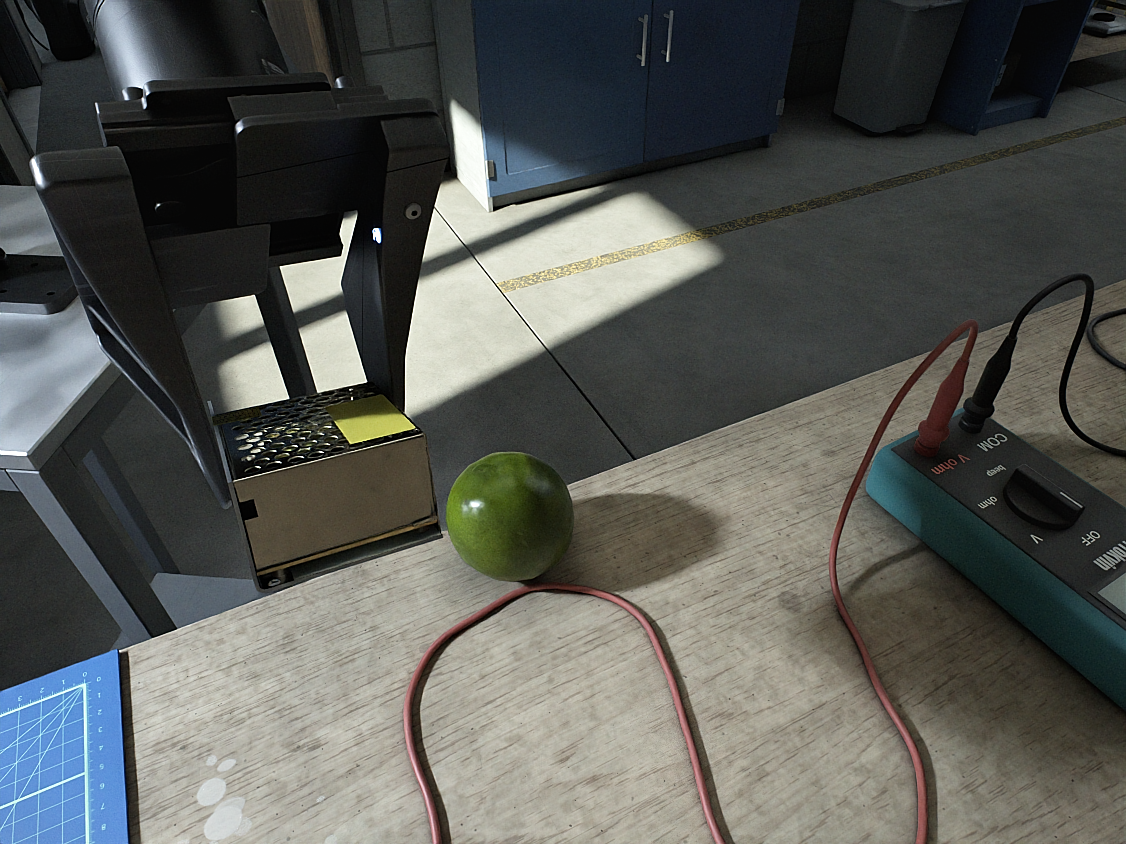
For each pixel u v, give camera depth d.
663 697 0.385
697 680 0.392
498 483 0.397
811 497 0.484
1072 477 0.436
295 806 0.348
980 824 0.338
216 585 1.077
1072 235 2.430
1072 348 0.457
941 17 2.776
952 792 0.349
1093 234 2.433
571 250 2.400
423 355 2.002
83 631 1.393
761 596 0.429
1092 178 2.735
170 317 0.226
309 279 2.292
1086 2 2.881
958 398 0.421
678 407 1.835
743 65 2.672
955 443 0.458
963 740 0.367
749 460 0.509
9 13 3.430
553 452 1.725
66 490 0.507
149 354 0.227
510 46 2.268
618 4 2.337
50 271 0.616
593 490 0.491
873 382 0.569
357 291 0.286
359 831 0.340
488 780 0.355
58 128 3.218
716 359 1.973
